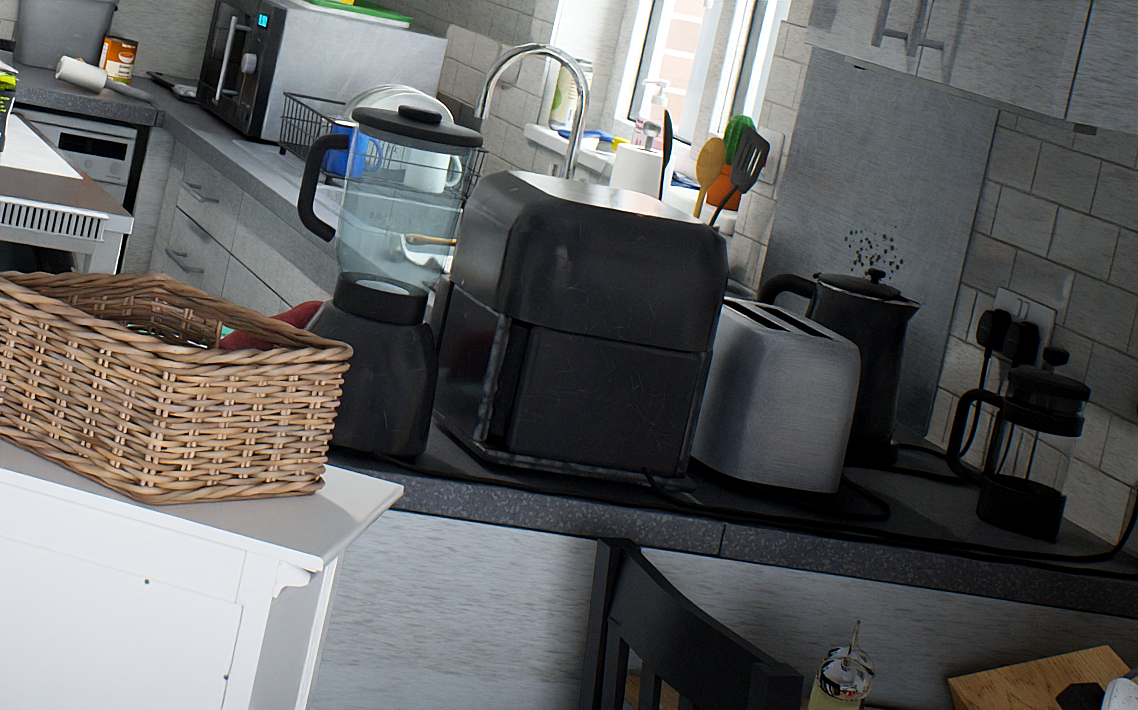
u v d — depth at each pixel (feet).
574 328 10.056
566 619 9.912
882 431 11.799
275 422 7.984
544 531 9.874
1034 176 12.187
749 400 10.584
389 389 9.787
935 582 10.235
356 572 9.708
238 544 7.553
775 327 10.877
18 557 7.744
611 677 9.111
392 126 9.759
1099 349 11.465
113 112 19.379
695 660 8.477
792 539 10.081
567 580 9.896
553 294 10.041
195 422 7.711
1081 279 11.686
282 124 18.364
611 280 10.067
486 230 10.409
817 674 8.819
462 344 10.449
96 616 7.685
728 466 10.608
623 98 17.981
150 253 19.640
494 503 9.797
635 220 10.152
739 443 10.591
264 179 16.884
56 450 7.885
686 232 10.185
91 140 19.637
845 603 10.160
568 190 10.463
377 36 18.712
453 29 20.005
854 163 13.772
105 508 7.653
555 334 10.053
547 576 9.876
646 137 15.491
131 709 7.661
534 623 9.886
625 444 10.162
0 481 7.733
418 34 18.778
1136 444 11.095
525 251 10.091
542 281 10.050
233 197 17.813
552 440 10.094
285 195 16.358
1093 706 7.715
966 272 12.587
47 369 7.948
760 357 10.581
